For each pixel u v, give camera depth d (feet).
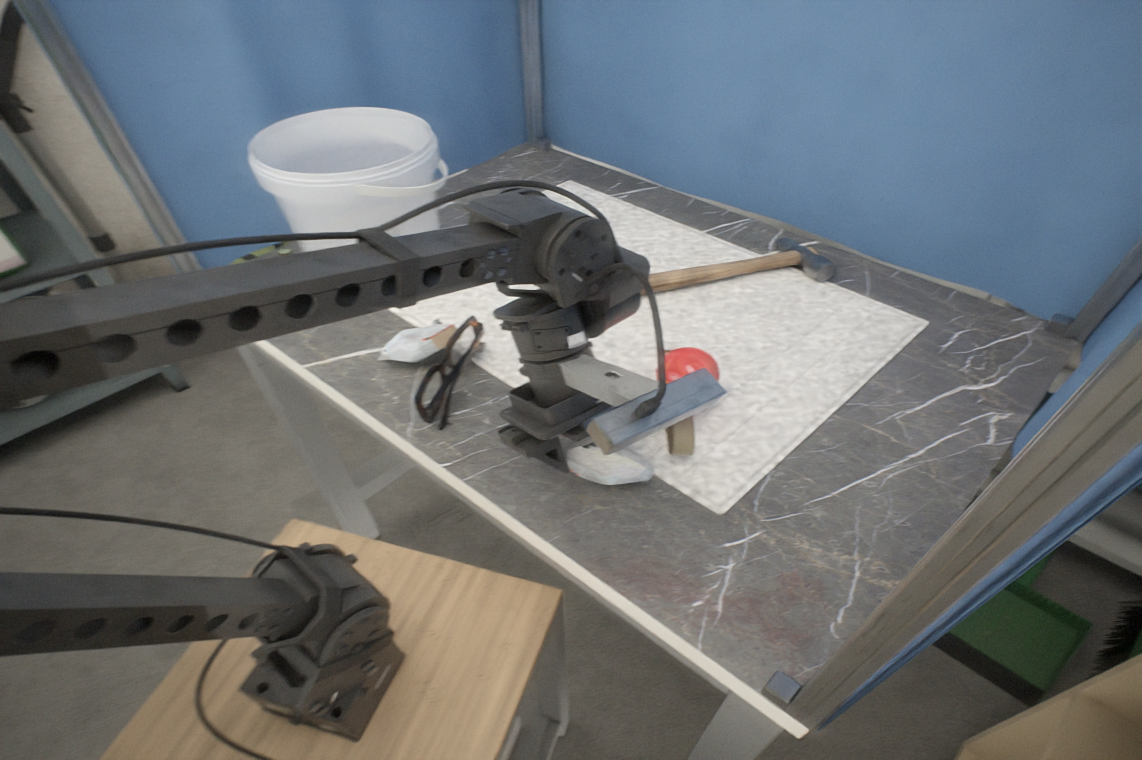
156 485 5.048
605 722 3.789
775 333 2.538
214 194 2.736
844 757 3.649
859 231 2.914
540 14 3.308
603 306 1.742
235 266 1.080
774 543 1.876
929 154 2.520
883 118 2.563
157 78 2.364
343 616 1.660
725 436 2.155
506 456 2.115
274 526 4.772
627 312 1.837
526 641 2.176
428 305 2.682
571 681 3.959
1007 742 3.229
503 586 2.321
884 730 3.749
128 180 2.382
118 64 2.243
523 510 1.963
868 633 1.113
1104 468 0.659
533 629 2.206
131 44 2.251
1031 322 2.597
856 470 2.065
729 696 1.798
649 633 1.897
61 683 3.968
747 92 2.858
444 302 2.696
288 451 5.289
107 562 4.566
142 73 2.318
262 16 2.481
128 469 5.164
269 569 1.670
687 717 3.806
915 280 2.809
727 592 1.767
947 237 2.682
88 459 5.241
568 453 1.939
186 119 2.506
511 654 2.145
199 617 1.356
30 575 1.134
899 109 2.501
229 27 2.399
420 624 2.221
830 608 1.732
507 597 2.290
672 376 2.098
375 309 1.222
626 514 1.951
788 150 2.918
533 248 1.449
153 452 5.290
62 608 1.103
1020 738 3.142
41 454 5.281
